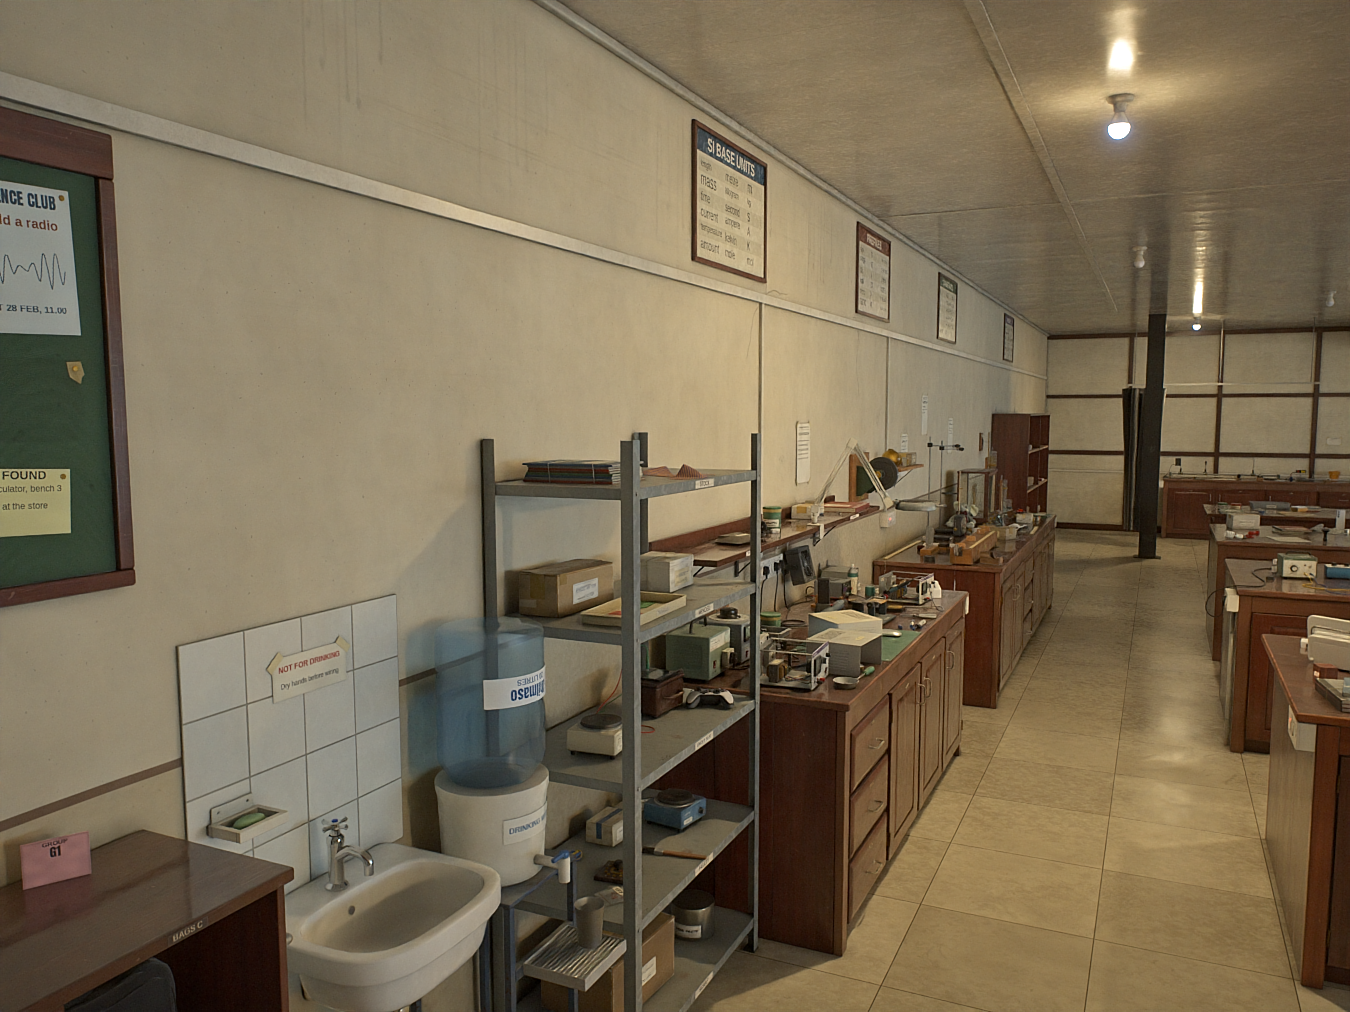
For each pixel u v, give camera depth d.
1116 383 15.439
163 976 1.678
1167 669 7.267
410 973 1.936
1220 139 4.425
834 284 5.559
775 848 3.512
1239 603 5.423
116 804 1.799
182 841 1.788
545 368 2.992
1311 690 3.457
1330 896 3.230
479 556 2.737
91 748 1.752
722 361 4.191
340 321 2.240
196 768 1.941
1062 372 15.748
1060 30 3.154
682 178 3.777
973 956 3.449
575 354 3.141
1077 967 3.380
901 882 3.990
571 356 3.120
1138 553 12.765
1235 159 4.778
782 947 3.508
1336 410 14.277
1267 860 4.182
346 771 2.305
